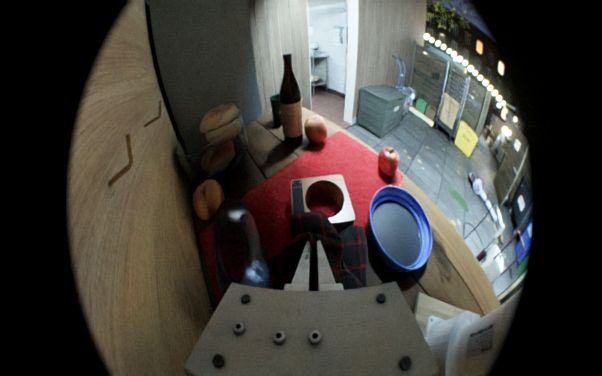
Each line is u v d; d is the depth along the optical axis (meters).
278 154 0.486
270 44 1.023
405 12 1.505
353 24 1.389
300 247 0.188
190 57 0.364
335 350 0.052
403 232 0.288
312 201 0.362
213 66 0.458
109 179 0.059
